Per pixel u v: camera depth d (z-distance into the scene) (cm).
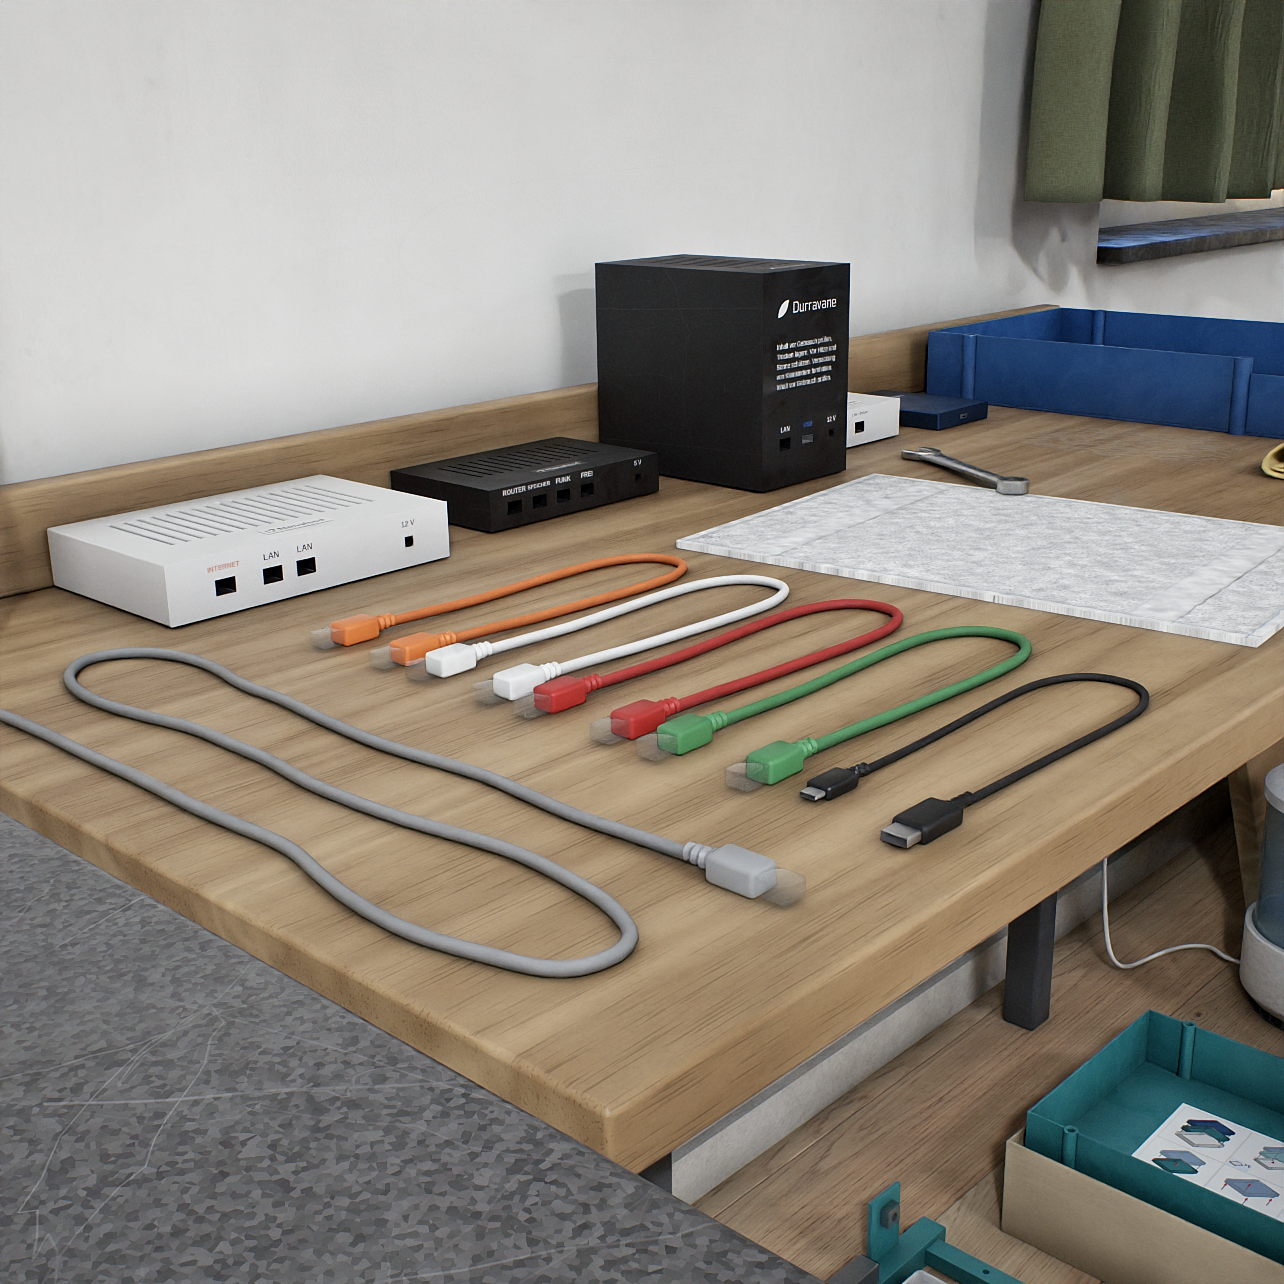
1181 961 201.1
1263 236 206.5
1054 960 201.9
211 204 99.7
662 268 114.2
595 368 127.0
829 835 58.7
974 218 162.2
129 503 94.9
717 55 130.2
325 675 76.9
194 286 99.9
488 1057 45.7
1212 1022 187.5
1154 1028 166.3
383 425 107.7
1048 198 153.3
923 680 74.8
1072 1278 146.5
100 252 95.0
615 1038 45.9
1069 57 148.5
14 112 89.7
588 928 52.2
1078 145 149.6
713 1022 46.6
